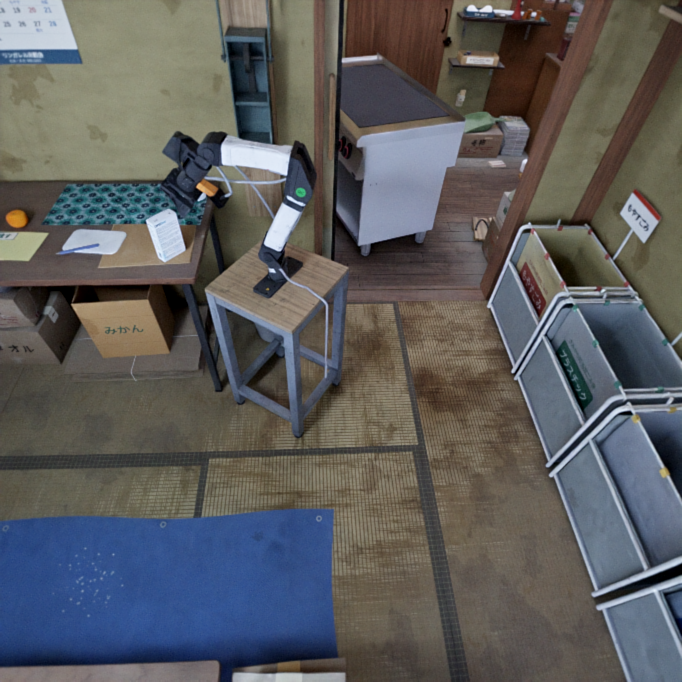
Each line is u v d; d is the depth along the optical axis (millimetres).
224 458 1766
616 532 1390
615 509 1396
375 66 2684
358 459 1792
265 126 1614
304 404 1791
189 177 1169
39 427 1809
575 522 1610
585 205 1986
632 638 1308
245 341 2165
